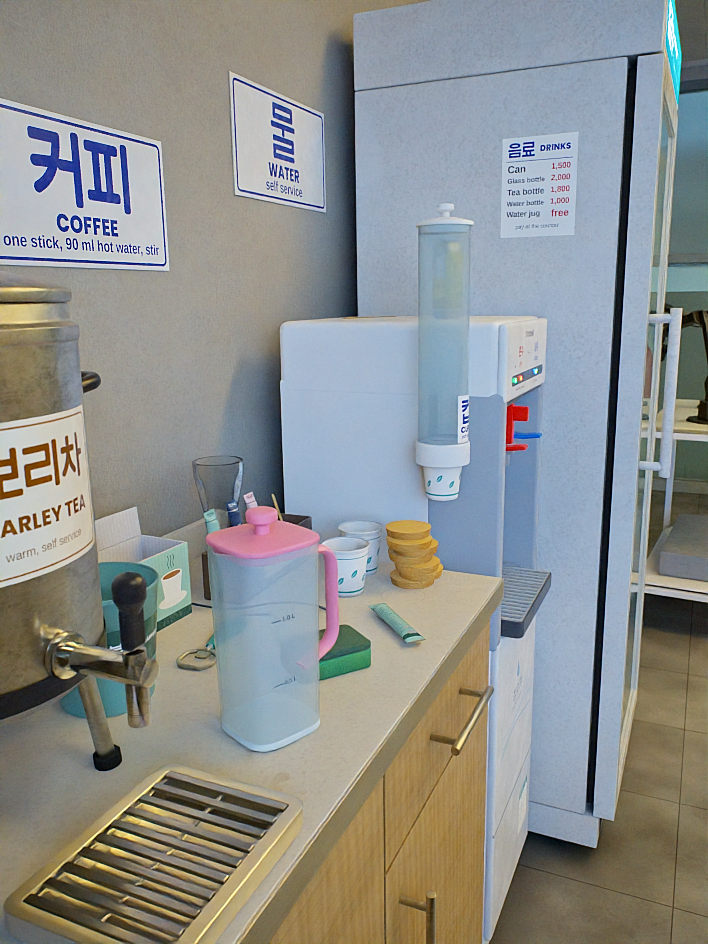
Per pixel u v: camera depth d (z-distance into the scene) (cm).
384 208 177.8
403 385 139.7
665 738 241.5
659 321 162.9
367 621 111.7
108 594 95.3
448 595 120.9
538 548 179.6
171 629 110.0
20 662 59.6
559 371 169.4
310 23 165.6
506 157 164.7
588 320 164.8
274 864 63.5
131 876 62.2
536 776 191.8
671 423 165.9
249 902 60.1
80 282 111.1
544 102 159.5
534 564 171.4
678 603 346.0
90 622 66.4
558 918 172.5
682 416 321.3
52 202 104.9
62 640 61.5
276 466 166.8
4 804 72.2
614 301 163.2
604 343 164.4
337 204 183.9
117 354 119.2
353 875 81.9
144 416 126.1
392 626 107.5
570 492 173.9
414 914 103.3
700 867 187.2
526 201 164.9
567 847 194.6
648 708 259.1
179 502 136.4
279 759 78.6
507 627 144.6
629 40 151.0
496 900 159.1
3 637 58.3
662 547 322.5
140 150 120.0
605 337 164.1
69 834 68.0
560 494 174.9
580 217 161.2
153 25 121.0
